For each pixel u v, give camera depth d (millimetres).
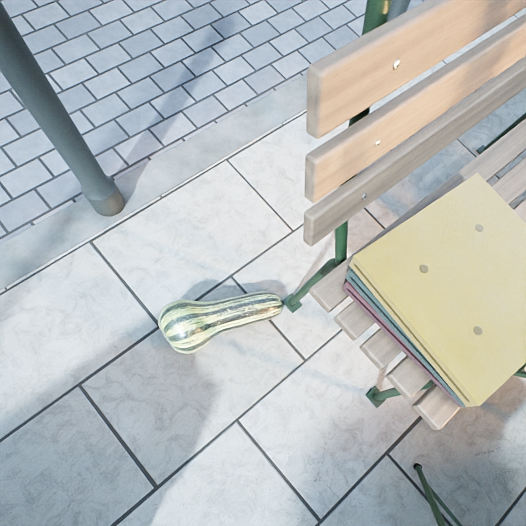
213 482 901
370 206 1197
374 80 327
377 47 299
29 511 835
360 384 1021
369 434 986
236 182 1155
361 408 1003
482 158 713
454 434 1016
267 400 975
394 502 943
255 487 910
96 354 952
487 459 1008
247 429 948
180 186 1128
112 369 947
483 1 357
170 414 934
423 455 989
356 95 324
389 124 400
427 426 1013
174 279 1039
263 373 994
